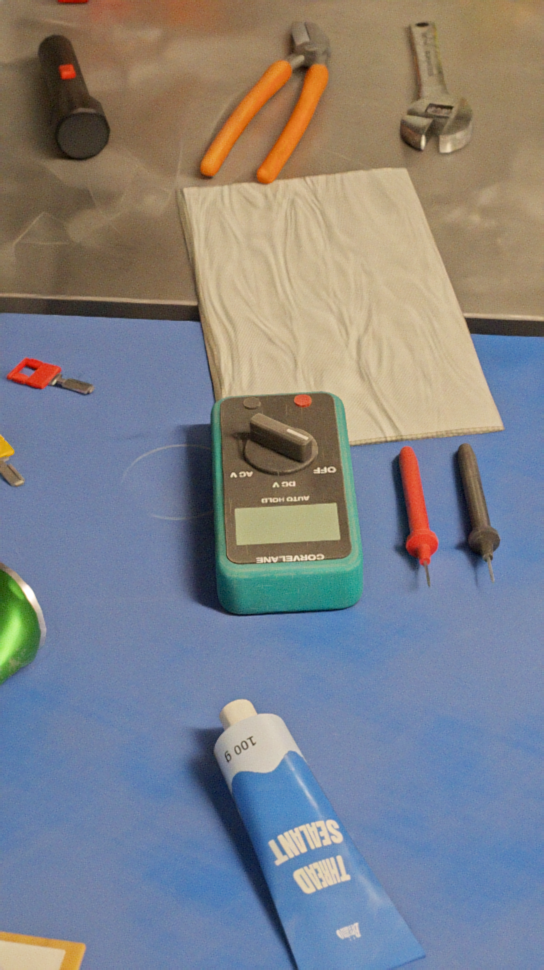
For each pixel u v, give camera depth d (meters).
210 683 1.037
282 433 1.111
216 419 1.156
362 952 0.894
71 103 1.450
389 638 1.059
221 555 1.065
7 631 1.009
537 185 1.418
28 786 0.985
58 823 0.965
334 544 1.066
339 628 1.066
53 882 0.937
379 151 1.463
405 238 1.364
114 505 1.153
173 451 1.191
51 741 1.008
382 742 1.000
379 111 1.510
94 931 0.914
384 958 0.893
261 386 1.234
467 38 1.600
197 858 0.945
